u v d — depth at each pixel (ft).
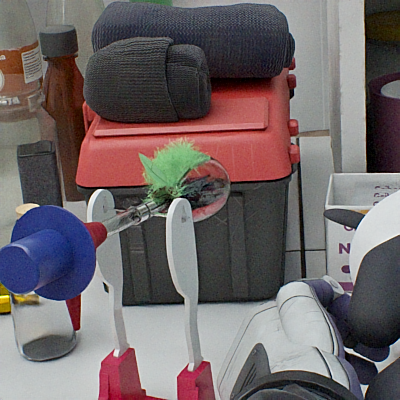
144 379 2.241
